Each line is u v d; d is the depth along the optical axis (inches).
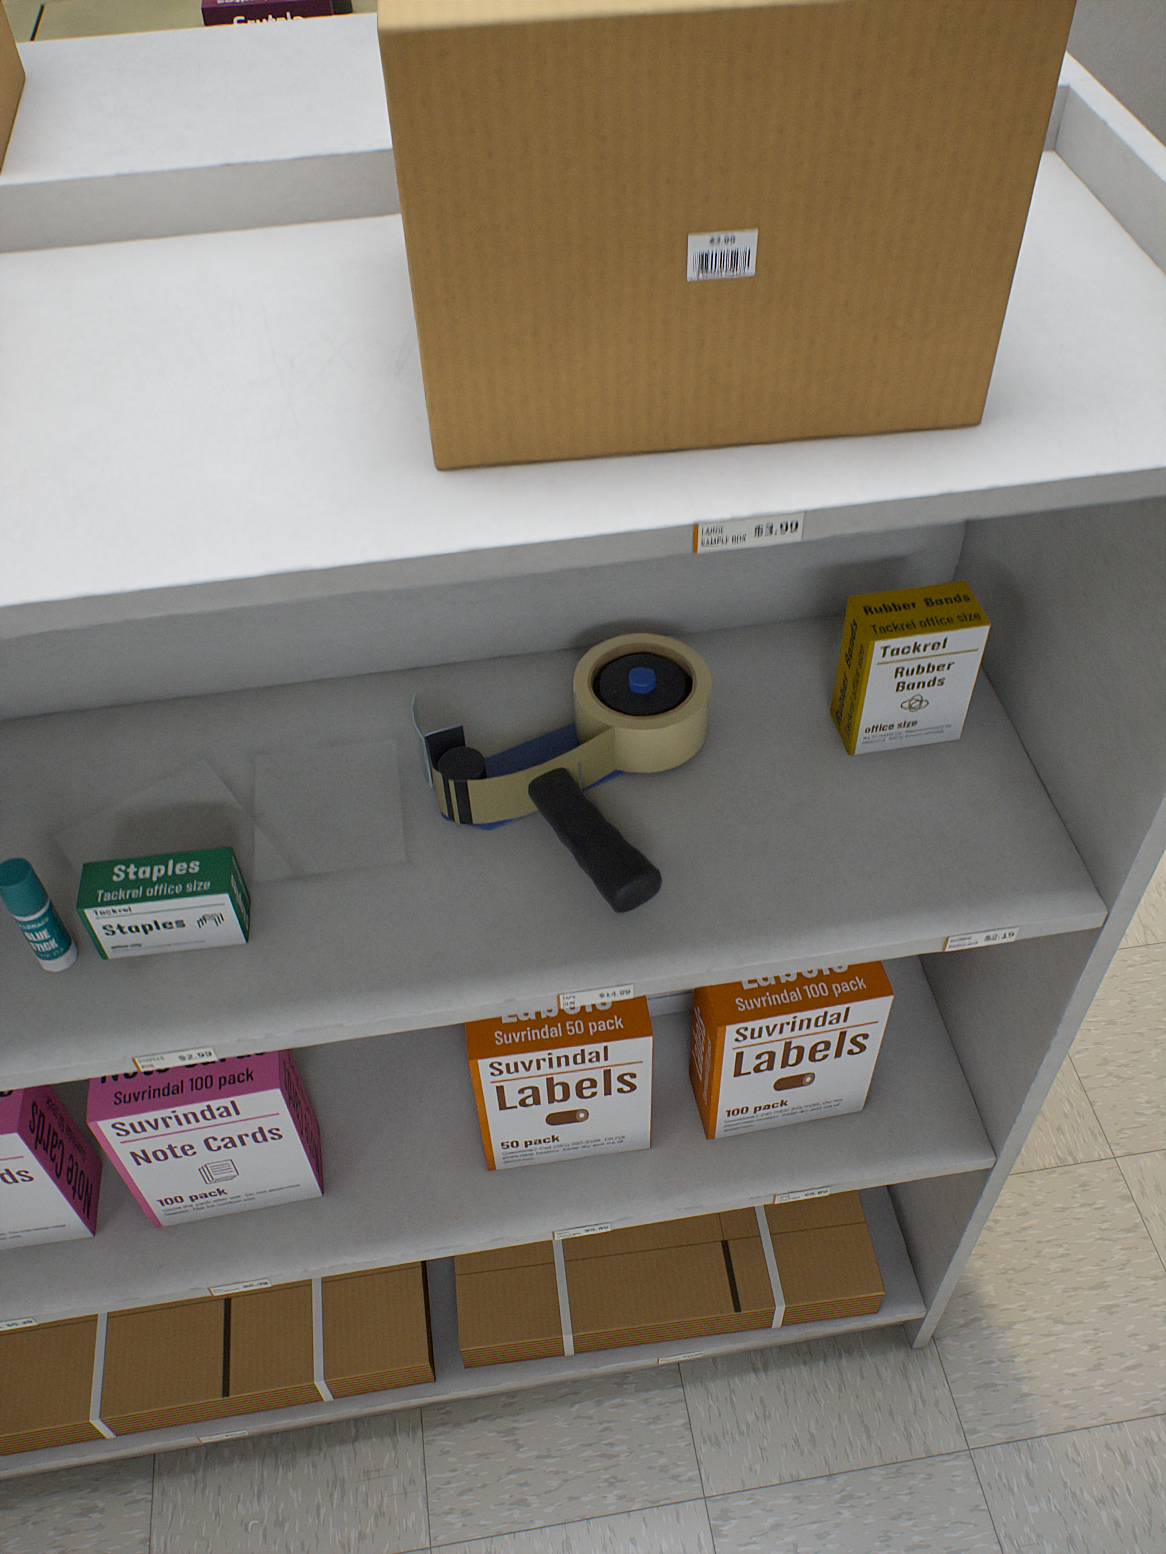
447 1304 59.62
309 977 35.74
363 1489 59.04
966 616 37.54
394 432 26.38
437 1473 59.39
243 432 26.52
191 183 31.21
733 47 20.31
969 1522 57.57
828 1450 59.61
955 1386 61.25
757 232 22.53
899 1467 59.07
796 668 43.09
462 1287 57.58
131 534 24.45
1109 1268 64.65
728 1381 61.65
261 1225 46.74
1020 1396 60.90
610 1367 57.87
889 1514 57.86
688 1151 48.17
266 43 39.94
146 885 34.96
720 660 43.43
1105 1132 69.31
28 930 34.60
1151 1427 59.89
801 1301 56.82
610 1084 44.35
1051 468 25.06
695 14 19.91
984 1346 62.39
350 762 40.87
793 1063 45.30
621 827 38.90
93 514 24.87
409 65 20.03
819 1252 58.20
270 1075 41.79
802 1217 59.25
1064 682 37.34
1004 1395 60.94
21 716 42.50
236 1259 45.96
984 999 46.82
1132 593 32.98
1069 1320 63.07
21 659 40.81
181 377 27.90
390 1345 56.05
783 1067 45.37
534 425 24.90
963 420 25.82
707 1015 44.00
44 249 31.76
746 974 35.98
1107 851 36.13
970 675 38.74
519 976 35.60
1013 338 28.08
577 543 24.24
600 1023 42.72
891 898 36.97
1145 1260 64.86
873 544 42.73
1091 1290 63.97
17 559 24.05
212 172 31.10
